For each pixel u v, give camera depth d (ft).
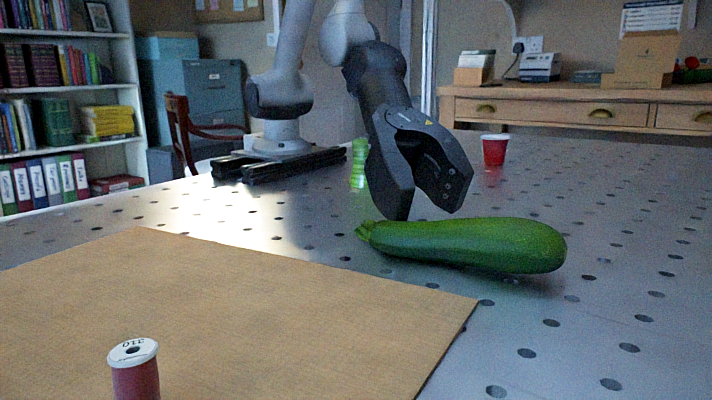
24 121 9.783
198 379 1.053
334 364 1.089
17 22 9.458
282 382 1.035
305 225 2.029
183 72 10.918
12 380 1.077
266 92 2.780
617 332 1.235
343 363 1.092
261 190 2.571
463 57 6.951
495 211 2.167
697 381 1.060
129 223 2.094
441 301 1.356
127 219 2.146
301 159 2.908
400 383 1.025
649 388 1.037
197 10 12.977
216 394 1.006
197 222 2.086
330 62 2.332
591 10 7.495
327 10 7.992
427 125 1.821
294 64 2.775
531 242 1.440
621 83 5.729
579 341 1.196
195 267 1.605
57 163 10.295
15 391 1.042
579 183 2.641
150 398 0.923
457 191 1.762
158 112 11.824
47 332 1.255
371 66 2.116
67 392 1.031
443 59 9.069
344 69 2.325
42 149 10.056
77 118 11.248
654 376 1.074
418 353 1.124
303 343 1.170
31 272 1.606
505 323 1.272
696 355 1.147
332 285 1.458
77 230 2.024
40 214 2.243
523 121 6.360
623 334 1.226
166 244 1.810
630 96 5.502
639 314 1.320
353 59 2.261
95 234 1.973
